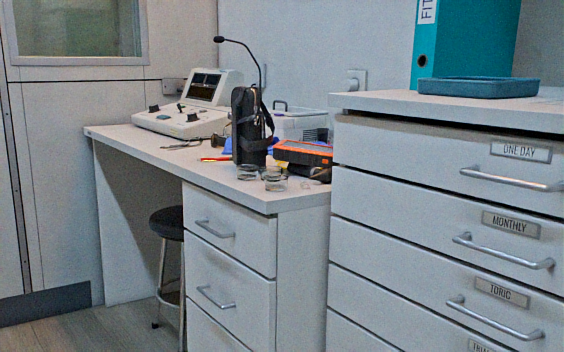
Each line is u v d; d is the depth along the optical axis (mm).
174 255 2483
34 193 2153
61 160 2173
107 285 2356
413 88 1153
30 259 2204
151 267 2440
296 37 1922
